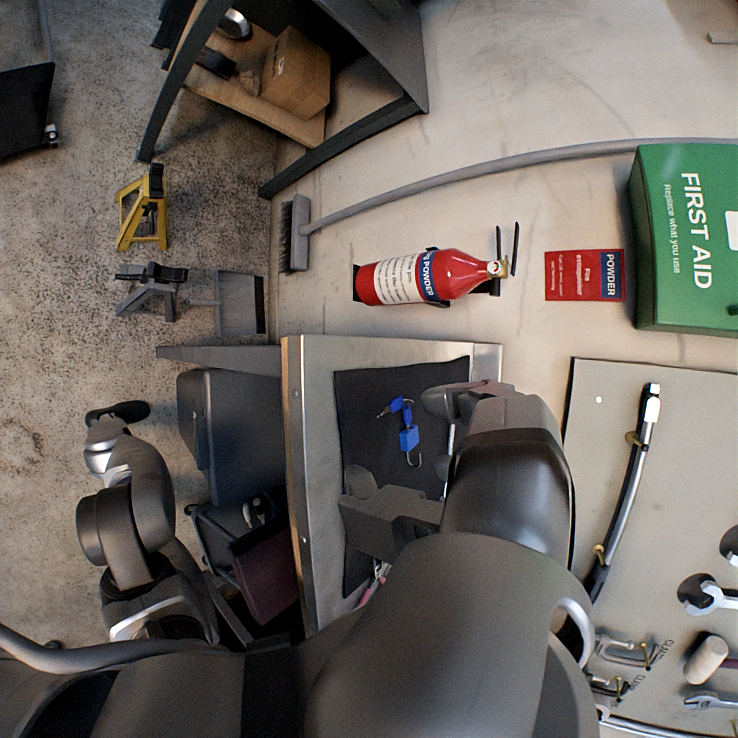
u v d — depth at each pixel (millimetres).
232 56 455
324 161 802
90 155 485
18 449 459
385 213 676
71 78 337
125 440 424
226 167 837
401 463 352
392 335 710
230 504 943
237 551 647
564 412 463
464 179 526
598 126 322
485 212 511
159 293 606
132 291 689
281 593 753
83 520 204
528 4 291
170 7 346
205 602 337
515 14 322
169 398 822
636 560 343
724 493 244
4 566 378
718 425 257
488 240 519
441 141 540
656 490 329
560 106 354
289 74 494
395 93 589
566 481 72
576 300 424
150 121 460
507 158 415
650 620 305
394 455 336
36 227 431
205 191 802
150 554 257
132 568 216
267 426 641
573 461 430
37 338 492
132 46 420
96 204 547
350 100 695
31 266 446
